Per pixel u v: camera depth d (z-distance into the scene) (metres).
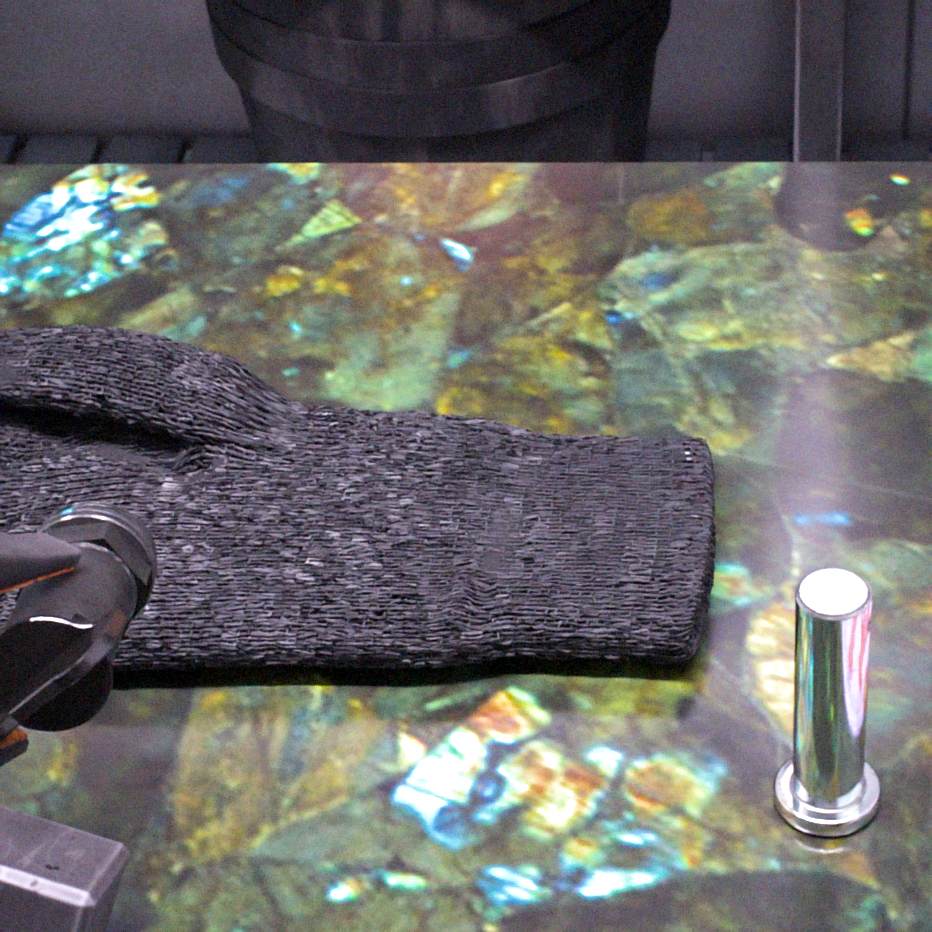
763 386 0.707
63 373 0.681
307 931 0.575
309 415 0.685
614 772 0.605
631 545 0.635
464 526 0.644
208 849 0.596
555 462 0.662
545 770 0.607
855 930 0.564
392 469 0.662
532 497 0.651
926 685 0.618
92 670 0.497
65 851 0.396
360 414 0.685
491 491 0.655
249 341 0.740
